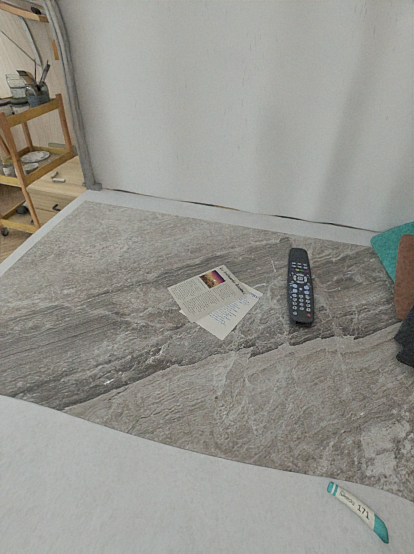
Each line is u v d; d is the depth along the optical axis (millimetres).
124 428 372
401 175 686
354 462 355
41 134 1977
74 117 722
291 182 750
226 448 364
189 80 652
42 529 304
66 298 534
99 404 393
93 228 704
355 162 694
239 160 738
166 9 570
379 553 304
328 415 405
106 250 646
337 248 709
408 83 574
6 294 525
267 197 781
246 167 743
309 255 680
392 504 328
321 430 389
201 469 343
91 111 732
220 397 417
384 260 656
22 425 362
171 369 444
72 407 384
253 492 326
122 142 770
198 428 382
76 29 619
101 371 432
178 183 806
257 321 523
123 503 311
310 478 341
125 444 357
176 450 359
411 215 746
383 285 619
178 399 410
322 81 607
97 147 789
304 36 563
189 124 710
